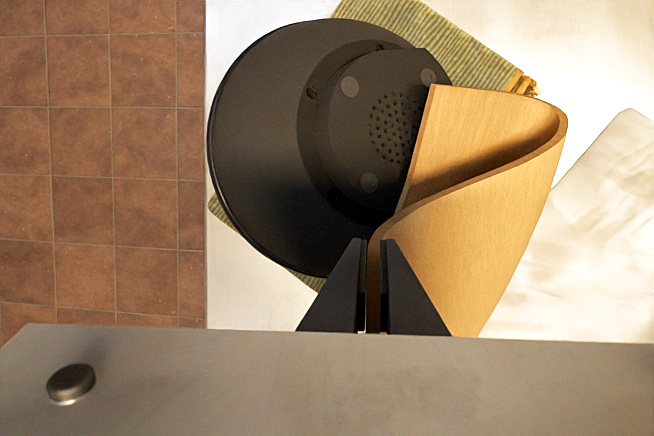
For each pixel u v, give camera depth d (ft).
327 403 0.203
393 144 0.790
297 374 0.219
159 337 0.246
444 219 0.653
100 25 4.329
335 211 0.796
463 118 0.743
